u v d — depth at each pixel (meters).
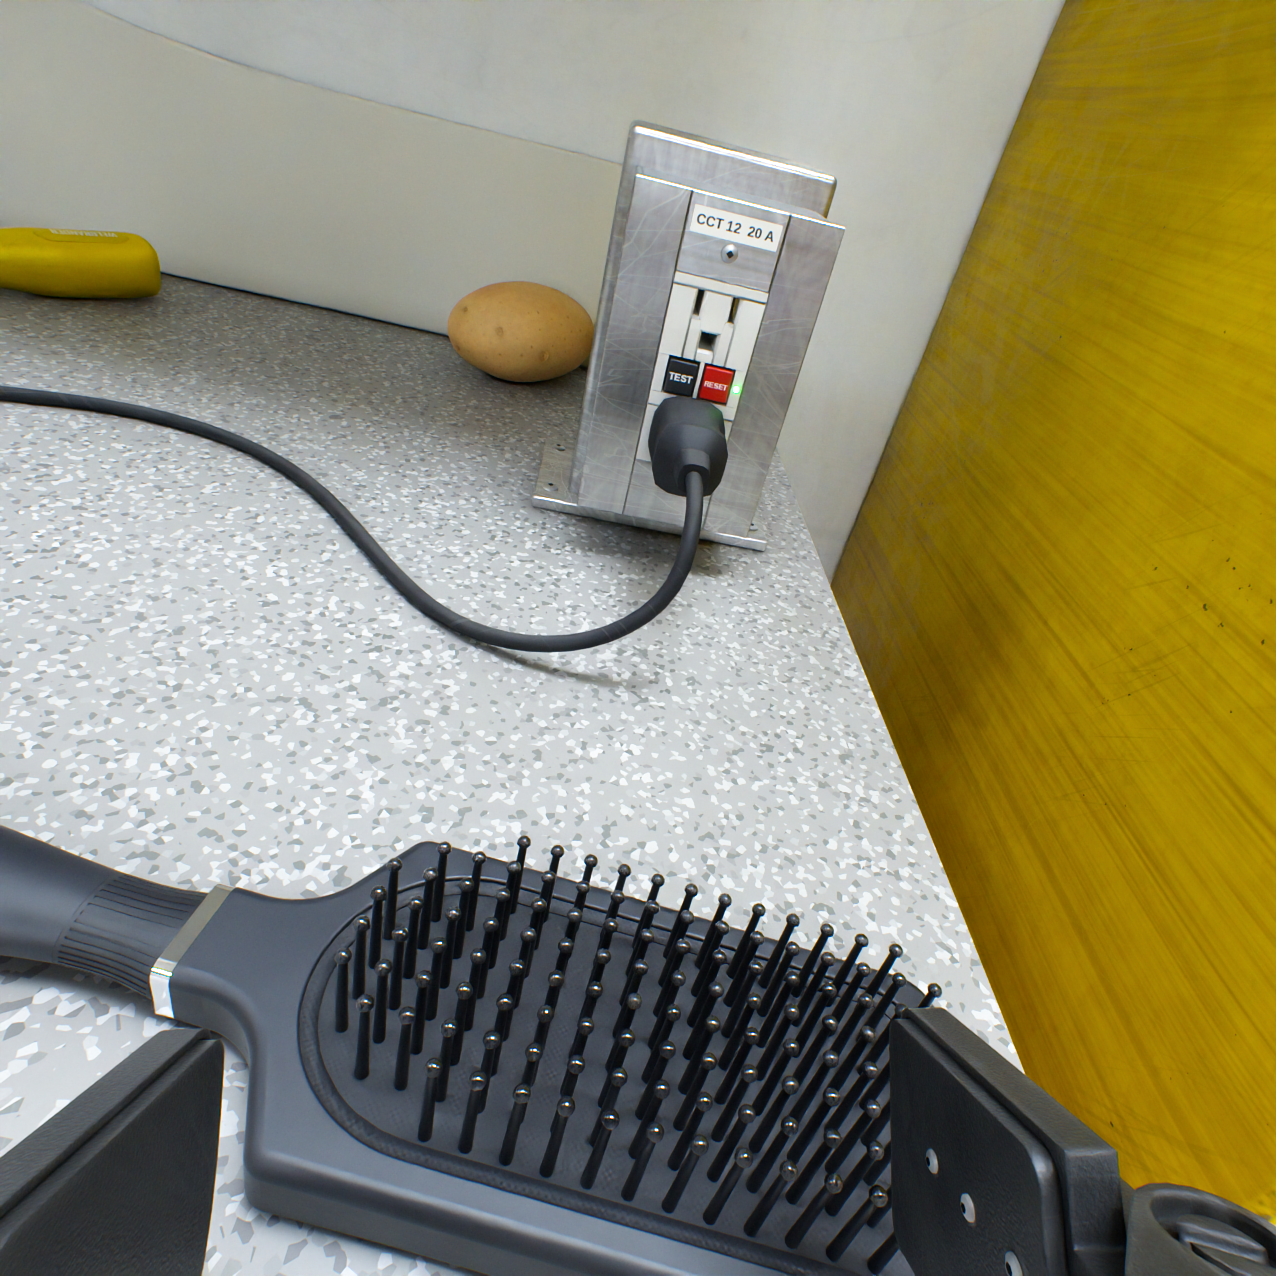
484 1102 0.140
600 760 0.240
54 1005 0.153
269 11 0.451
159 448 0.332
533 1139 0.140
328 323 0.505
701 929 0.180
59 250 0.423
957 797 0.418
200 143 0.471
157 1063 0.094
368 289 0.517
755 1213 0.132
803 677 0.301
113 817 0.188
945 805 0.428
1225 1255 0.071
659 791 0.235
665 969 0.166
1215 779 0.268
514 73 0.468
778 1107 0.138
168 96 0.460
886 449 0.589
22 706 0.209
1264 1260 0.073
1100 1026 0.298
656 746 0.250
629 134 0.299
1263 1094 0.237
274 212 0.492
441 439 0.402
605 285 0.326
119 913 0.155
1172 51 0.358
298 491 0.329
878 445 0.598
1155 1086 0.271
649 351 0.295
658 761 0.245
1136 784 0.301
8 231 0.419
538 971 0.165
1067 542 0.365
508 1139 0.131
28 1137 0.081
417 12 0.452
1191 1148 0.256
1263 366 0.277
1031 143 0.459
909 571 0.516
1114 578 0.332
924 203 0.512
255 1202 0.132
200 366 0.408
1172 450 0.312
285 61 0.462
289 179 0.482
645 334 0.292
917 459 0.535
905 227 0.519
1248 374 0.283
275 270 0.509
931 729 0.455
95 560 0.264
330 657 0.251
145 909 0.157
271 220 0.494
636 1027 0.160
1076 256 0.397
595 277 0.517
